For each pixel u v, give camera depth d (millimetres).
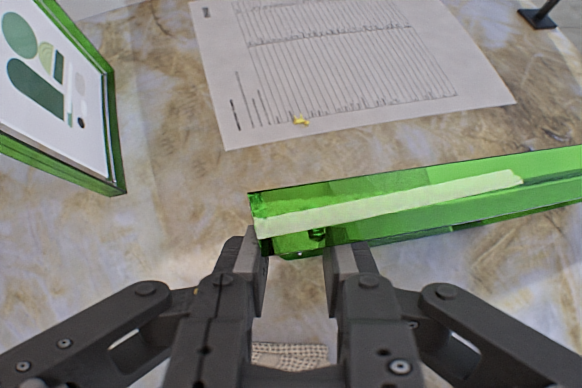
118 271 395
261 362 344
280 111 449
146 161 434
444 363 76
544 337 60
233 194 419
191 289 91
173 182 425
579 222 399
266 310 380
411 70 467
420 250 396
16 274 393
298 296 384
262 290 107
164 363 363
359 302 78
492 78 463
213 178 425
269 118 447
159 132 445
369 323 65
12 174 434
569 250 389
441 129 439
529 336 61
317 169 426
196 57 480
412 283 385
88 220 413
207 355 56
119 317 71
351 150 432
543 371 51
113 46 493
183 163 432
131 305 76
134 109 456
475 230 400
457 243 397
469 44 482
